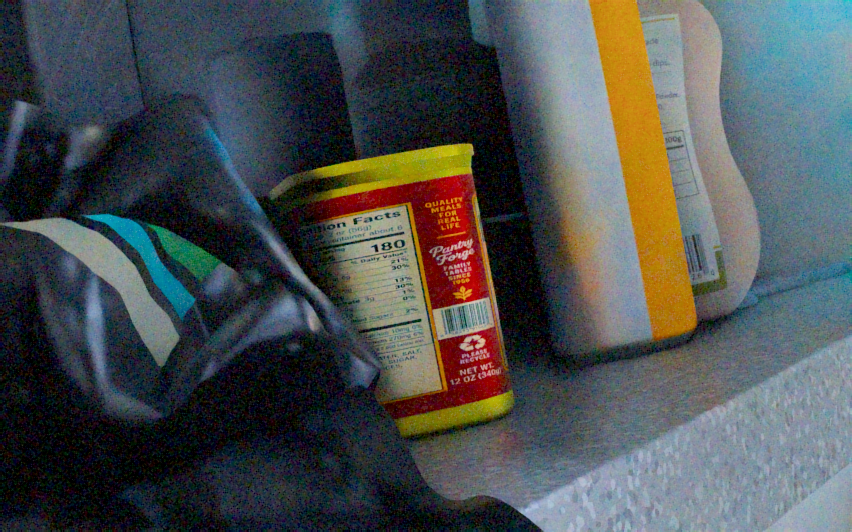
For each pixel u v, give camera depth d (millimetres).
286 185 437
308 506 303
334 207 418
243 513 299
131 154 408
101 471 355
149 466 343
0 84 435
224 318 371
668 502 341
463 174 429
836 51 825
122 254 342
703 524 355
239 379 344
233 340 338
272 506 302
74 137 431
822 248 846
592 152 525
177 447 343
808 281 716
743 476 380
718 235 594
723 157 605
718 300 602
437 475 348
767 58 850
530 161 539
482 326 426
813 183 844
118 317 333
